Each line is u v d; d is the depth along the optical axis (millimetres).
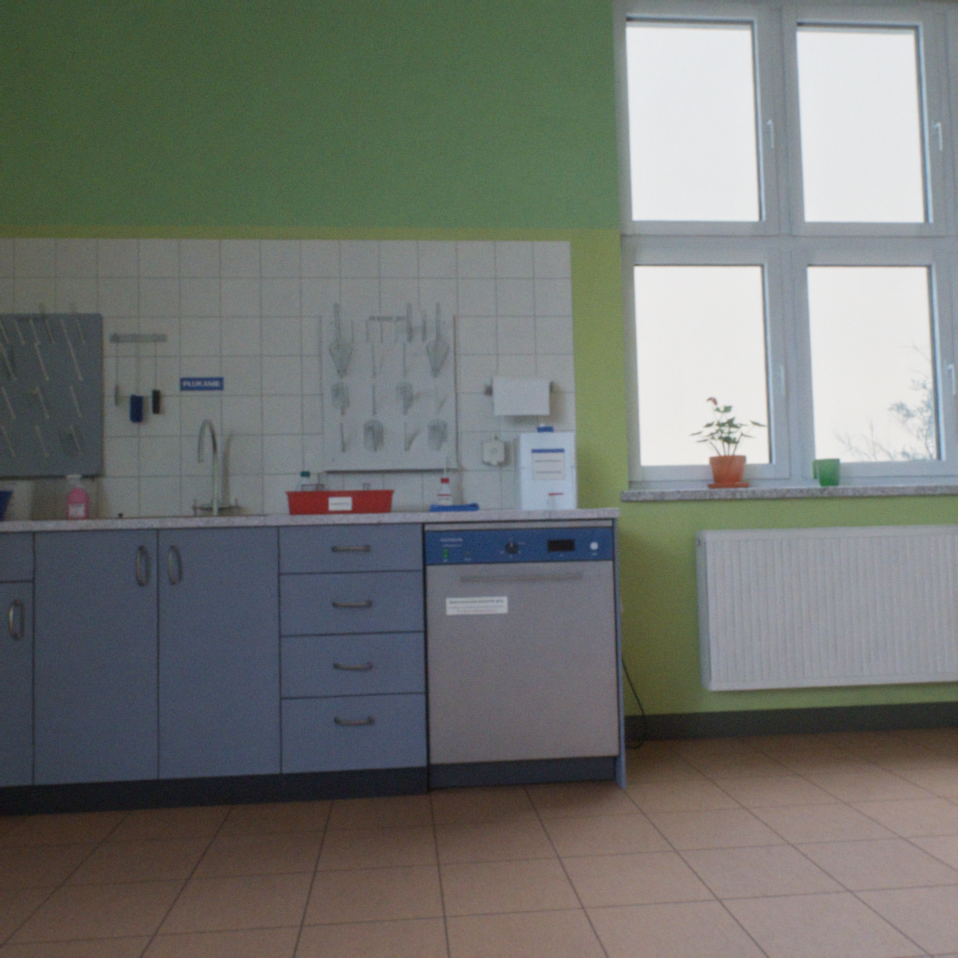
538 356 3448
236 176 3388
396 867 2172
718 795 2689
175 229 3356
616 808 2588
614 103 3538
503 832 2405
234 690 2676
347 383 3356
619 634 2809
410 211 3440
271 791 2726
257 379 3347
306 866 2192
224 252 3364
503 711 2747
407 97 3465
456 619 2750
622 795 2712
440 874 2120
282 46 3432
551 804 2640
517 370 3438
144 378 3311
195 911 1944
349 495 2768
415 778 2766
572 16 3543
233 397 3336
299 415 3354
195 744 2657
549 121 3510
